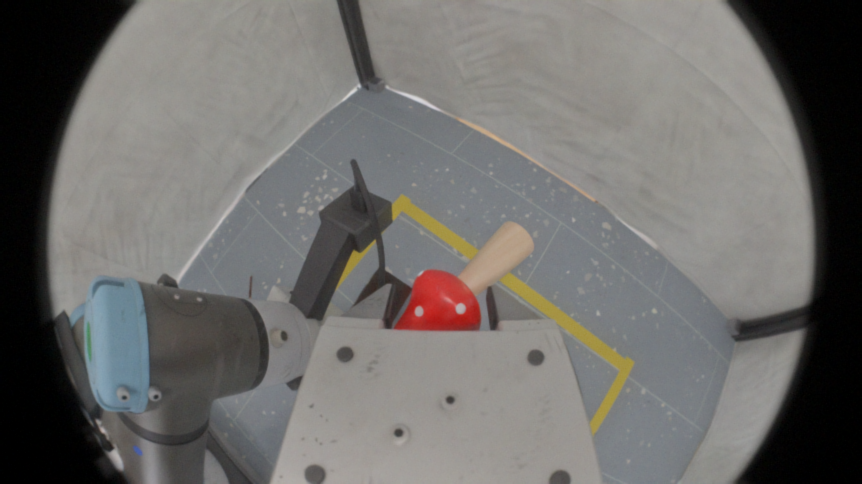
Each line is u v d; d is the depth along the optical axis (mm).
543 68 308
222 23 231
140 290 71
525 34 280
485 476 54
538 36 271
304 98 464
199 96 281
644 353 345
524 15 256
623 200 392
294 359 154
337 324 117
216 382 96
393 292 142
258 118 403
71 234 159
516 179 459
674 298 372
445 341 92
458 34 339
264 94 381
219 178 405
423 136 499
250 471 286
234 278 412
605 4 178
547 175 461
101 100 136
